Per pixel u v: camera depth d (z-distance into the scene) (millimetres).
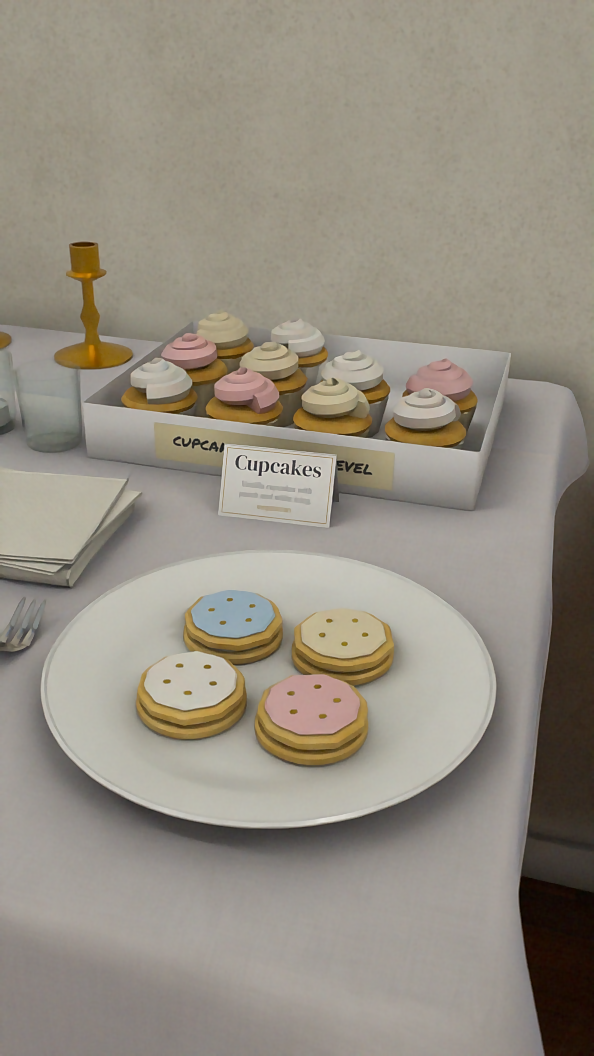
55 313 1182
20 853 441
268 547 691
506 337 1041
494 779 487
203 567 632
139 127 1048
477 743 483
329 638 552
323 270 1063
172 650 571
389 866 437
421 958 395
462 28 919
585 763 1270
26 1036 446
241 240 1073
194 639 569
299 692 508
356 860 439
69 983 421
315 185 1023
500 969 394
